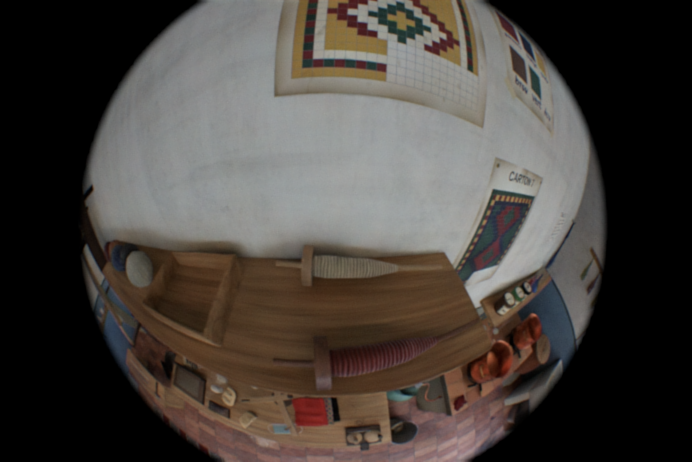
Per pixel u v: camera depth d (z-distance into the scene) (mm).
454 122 165
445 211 254
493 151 183
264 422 329
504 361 437
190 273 230
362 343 177
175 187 190
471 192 232
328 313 213
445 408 459
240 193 215
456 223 272
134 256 140
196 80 99
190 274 228
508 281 537
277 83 133
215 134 158
